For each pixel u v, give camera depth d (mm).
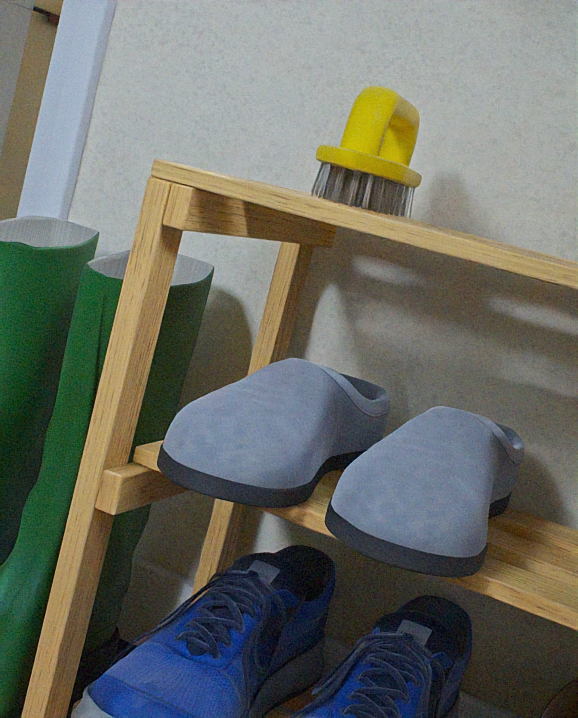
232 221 770
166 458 702
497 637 923
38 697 768
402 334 945
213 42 1003
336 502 679
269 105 984
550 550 771
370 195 772
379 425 867
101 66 1049
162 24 1023
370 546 642
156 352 890
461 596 933
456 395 929
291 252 930
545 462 902
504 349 912
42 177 1063
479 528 667
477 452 719
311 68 968
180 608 820
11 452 969
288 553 945
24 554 890
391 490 648
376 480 659
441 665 797
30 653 861
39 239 1024
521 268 631
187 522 1032
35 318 938
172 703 720
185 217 711
